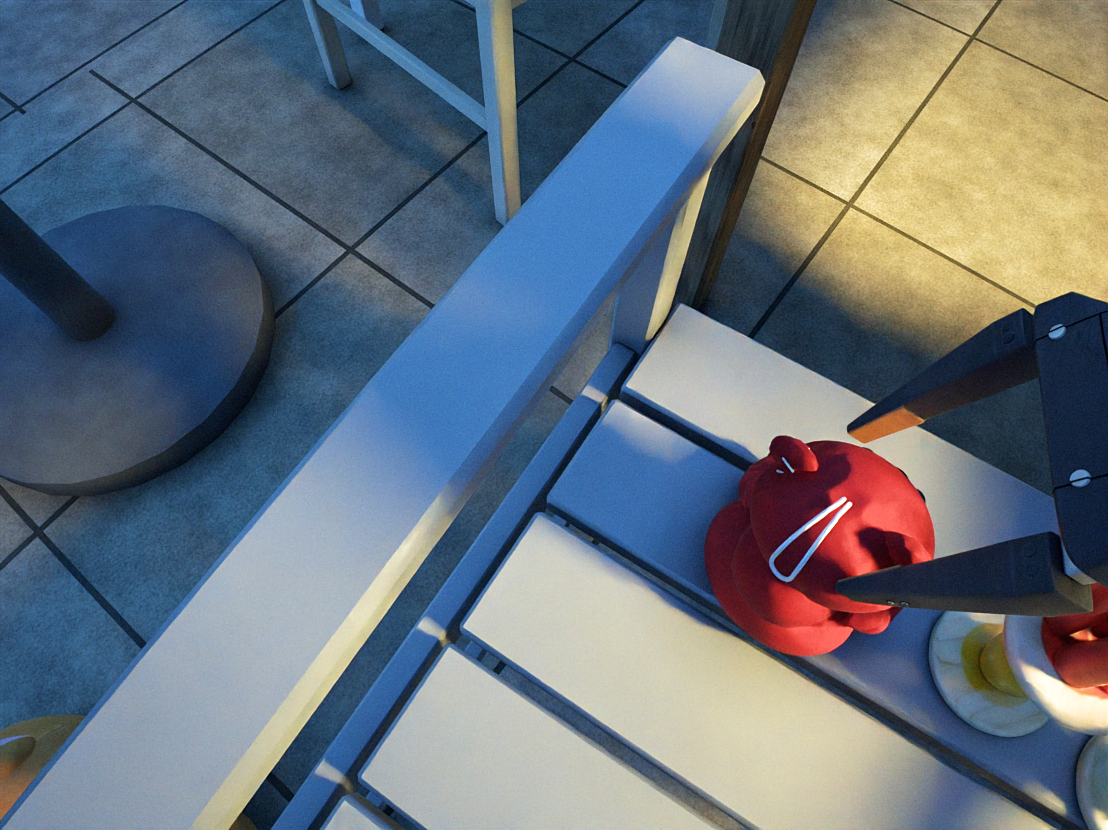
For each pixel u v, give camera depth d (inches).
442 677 15.29
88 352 35.53
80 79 49.45
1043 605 7.95
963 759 14.87
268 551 8.62
